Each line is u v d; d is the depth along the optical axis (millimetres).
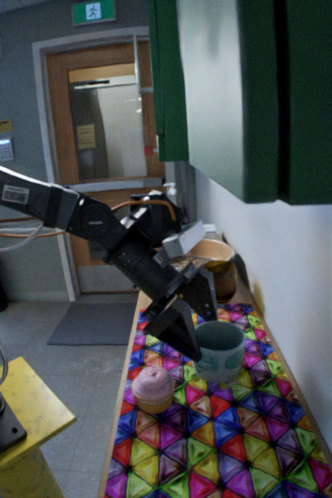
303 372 389
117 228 401
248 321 580
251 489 265
